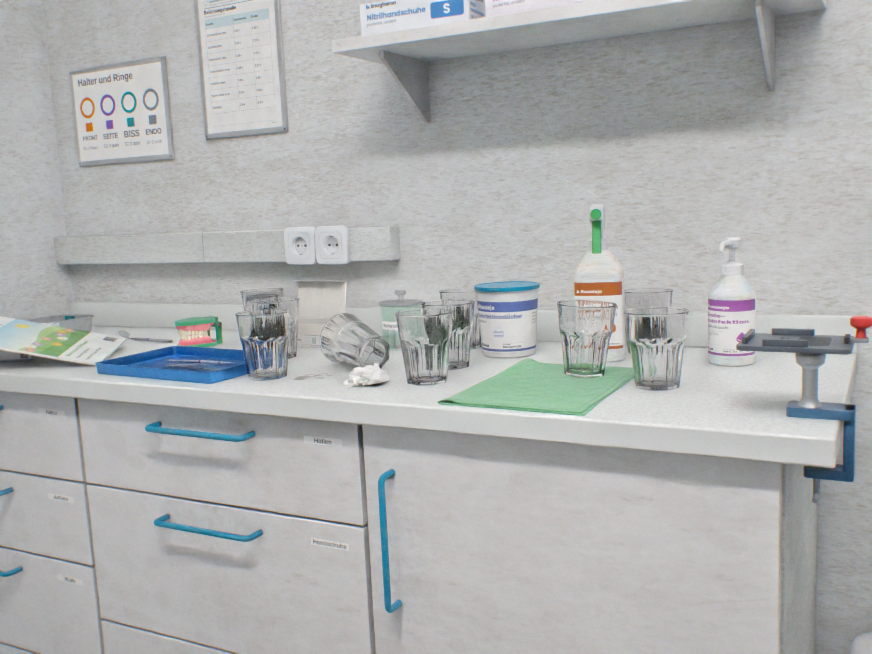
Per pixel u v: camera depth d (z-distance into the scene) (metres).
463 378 1.363
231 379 1.441
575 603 1.154
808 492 1.314
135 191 2.127
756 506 1.026
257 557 1.407
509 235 1.687
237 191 1.980
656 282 1.568
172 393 1.407
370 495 1.284
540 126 1.626
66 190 2.238
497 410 1.147
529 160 1.646
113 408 1.513
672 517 1.075
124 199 2.148
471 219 1.719
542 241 1.657
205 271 2.060
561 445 1.130
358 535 1.305
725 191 1.490
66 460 1.591
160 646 1.546
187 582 1.491
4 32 2.093
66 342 1.715
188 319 1.816
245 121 1.932
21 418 1.633
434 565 1.250
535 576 1.176
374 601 1.310
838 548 1.490
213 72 1.953
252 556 1.412
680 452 1.034
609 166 1.577
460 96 1.692
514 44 1.566
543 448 1.143
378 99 1.777
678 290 1.552
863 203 1.395
